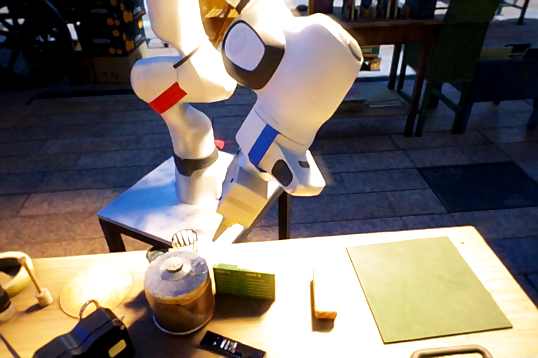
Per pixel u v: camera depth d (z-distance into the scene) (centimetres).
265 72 45.4
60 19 330.4
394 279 68.6
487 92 251.9
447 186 220.9
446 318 61.9
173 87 90.9
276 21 46.6
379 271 70.2
